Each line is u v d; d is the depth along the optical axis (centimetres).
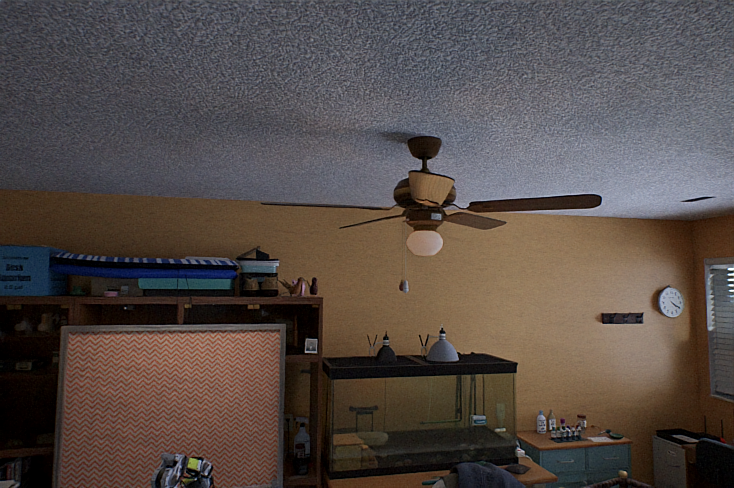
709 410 413.0
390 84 148.1
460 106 165.6
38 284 281.1
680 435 405.2
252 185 297.0
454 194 196.7
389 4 106.3
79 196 323.9
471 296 381.6
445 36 119.7
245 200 348.2
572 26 114.7
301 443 326.3
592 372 400.5
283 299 298.8
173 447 271.6
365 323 360.8
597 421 397.9
